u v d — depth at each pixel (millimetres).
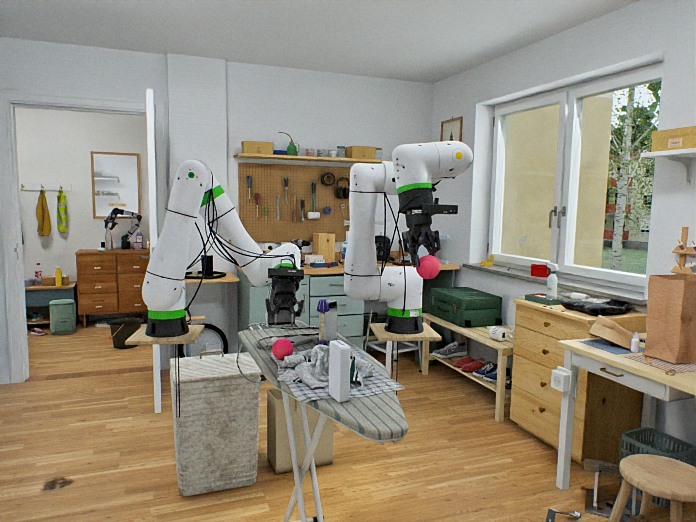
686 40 2648
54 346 5026
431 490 2619
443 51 3922
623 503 1948
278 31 3526
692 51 2621
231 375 2510
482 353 4346
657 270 2832
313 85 4575
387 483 2677
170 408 3587
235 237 2001
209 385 2479
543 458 2971
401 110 4890
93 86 3989
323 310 1905
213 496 2532
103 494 2532
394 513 2419
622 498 1948
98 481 2647
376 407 1359
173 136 4170
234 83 4344
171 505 2451
